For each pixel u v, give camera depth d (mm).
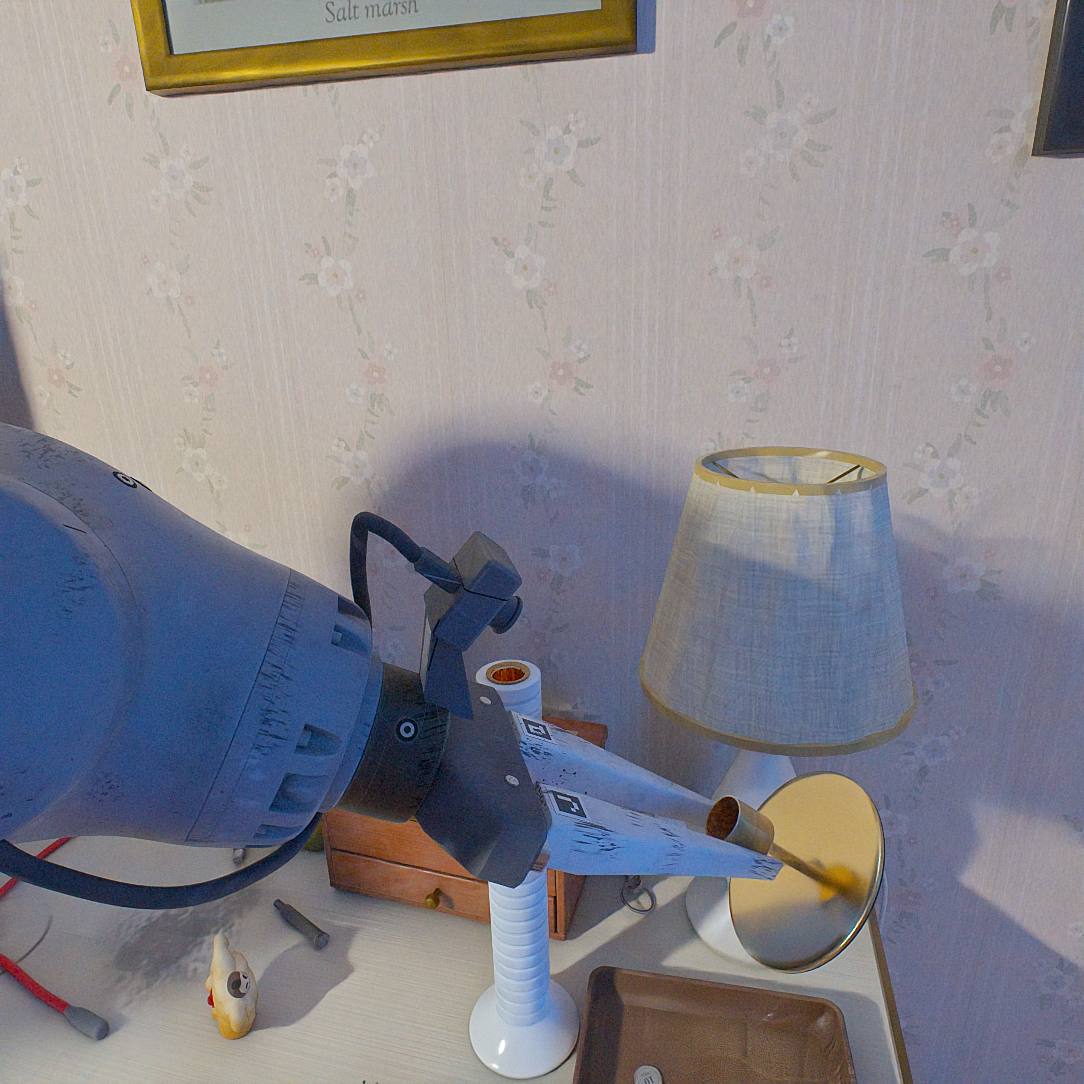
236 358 715
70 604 181
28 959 571
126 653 192
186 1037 506
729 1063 475
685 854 314
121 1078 481
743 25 550
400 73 605
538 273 635
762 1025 499
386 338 679
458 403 685
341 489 738
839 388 616
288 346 701
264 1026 513
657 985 517
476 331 661
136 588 211
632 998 519
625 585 710
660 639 501
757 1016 503
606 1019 506
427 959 561
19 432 226
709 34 556
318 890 631
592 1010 501
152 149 667
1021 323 575
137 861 670
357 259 662
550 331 648
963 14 522
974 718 682
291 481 746
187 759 221
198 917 606
